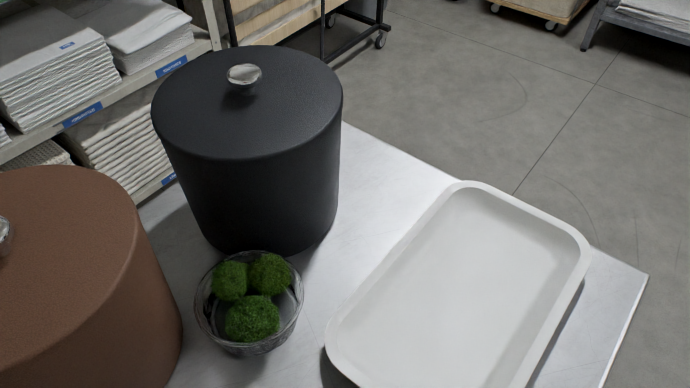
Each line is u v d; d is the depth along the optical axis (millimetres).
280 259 451
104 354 321
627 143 2079
